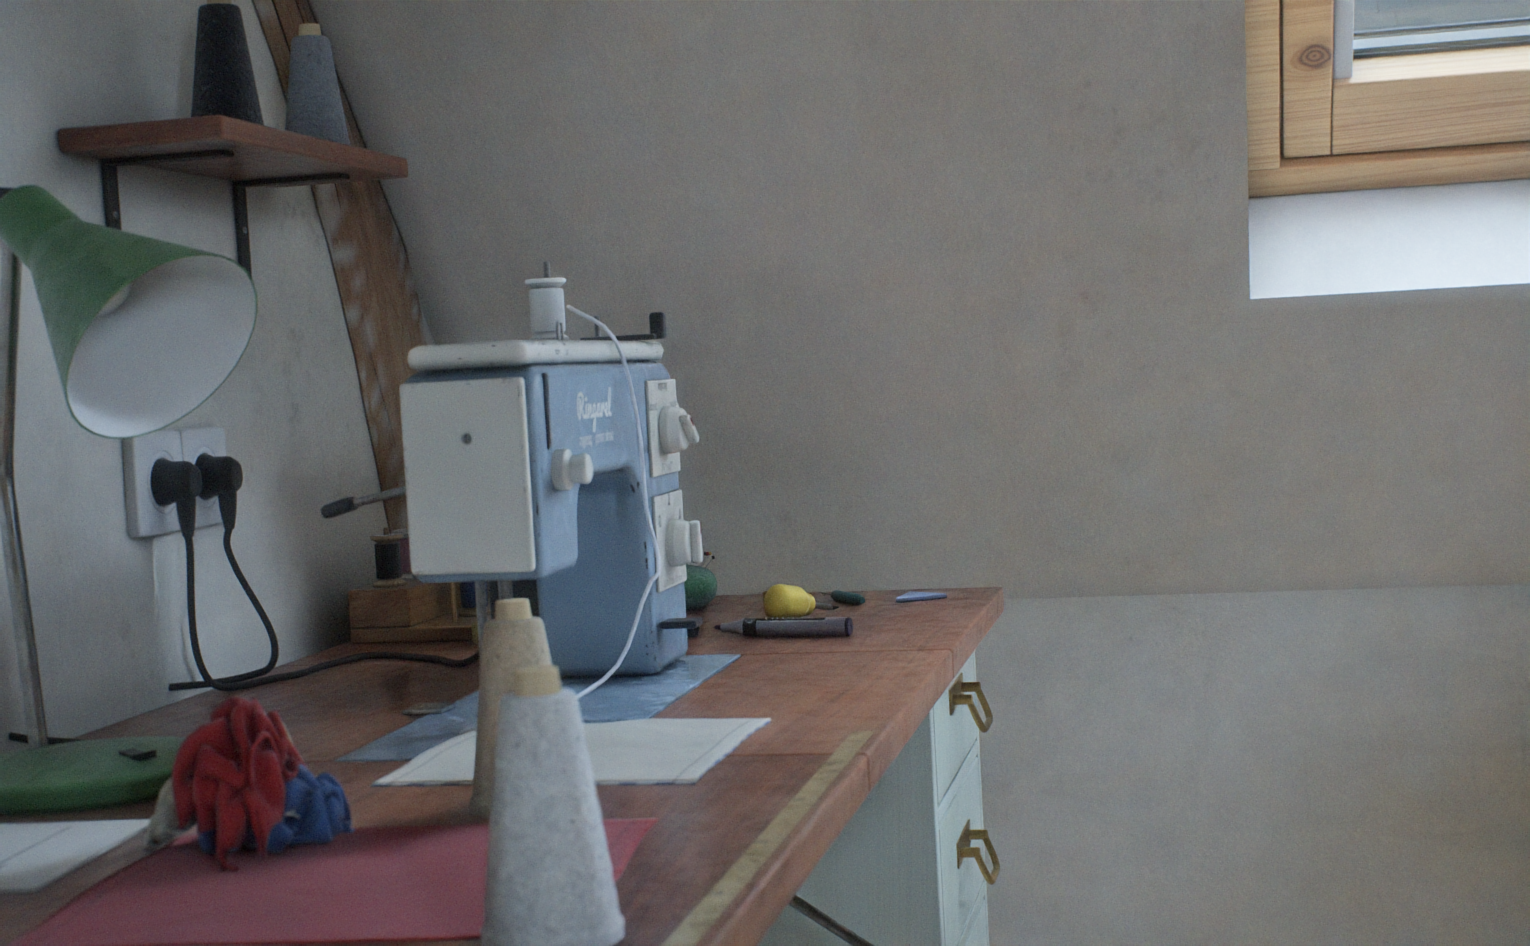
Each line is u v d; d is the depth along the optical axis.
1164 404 2.197
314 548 1.929
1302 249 2.116
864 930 1.765
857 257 2.098
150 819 1.077
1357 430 2.193
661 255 2.125
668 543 1.620
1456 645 2.355
